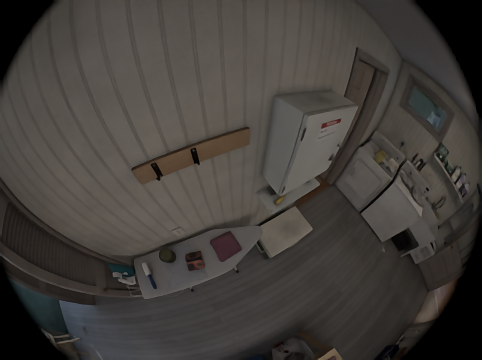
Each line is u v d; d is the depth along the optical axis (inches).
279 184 31.74
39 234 11.57
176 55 12.49
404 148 55.03
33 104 4.81
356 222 74.54
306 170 30.51
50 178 11.40
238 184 35.96
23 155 6.05
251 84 19.29
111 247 29.82
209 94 17.84
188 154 22.27
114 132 14.74
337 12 12.27
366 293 44.67
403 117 49.04
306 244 70.38
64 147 11.19
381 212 60.62
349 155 71.92
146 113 15.56
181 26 10.20
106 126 13.63
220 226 49.43
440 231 26.83
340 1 10.07
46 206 12.49
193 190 29.83
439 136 26.60
